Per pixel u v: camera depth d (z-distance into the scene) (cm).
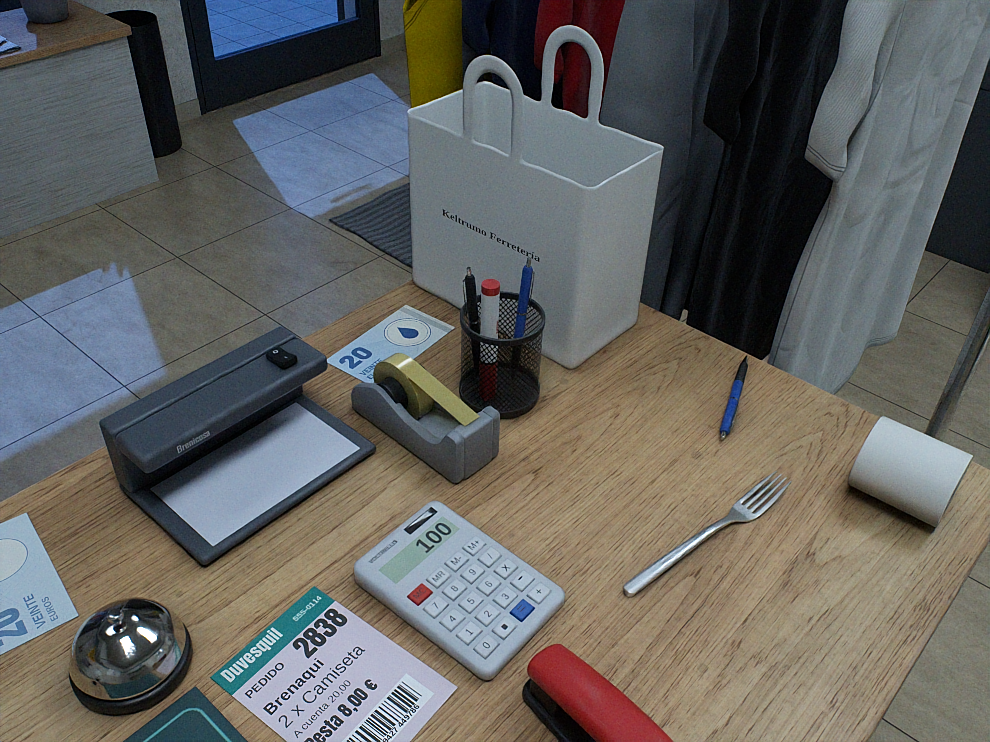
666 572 74.9
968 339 108.6
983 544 78.3
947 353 257.3
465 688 66.0
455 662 67.7
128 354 246.0
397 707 64.6
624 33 93.8
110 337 251.7
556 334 94.3
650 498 81.3
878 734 165.4
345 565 74.4
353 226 301.3
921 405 238.9
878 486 78.8
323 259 286.6
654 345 99.3
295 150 347.1
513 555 73.9
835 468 85.1
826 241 92.7
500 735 63.2
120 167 311.3
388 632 69.5
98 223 299.9
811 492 82.5
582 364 96.3
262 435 84.5
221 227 300.3
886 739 164.7
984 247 288.3
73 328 254.4
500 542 76.8
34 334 251.7
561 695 60.5
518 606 69.9
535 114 98.6
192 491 78.7
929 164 114.7
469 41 110.4
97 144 301.3
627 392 92.9
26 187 289.7
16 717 63.2
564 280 89.7
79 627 69.1
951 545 78.1
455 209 96.0
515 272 94.1
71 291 268.6
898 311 132.1
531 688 64.5
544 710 63.9
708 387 93.9
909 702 170.6
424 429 82.8
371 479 82.2
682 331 101.5
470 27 108.3
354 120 370.4
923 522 80.0
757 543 77.6
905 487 77.2
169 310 262.5
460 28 120.6
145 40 313.8
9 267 277.7
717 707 65.4
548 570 74.7
